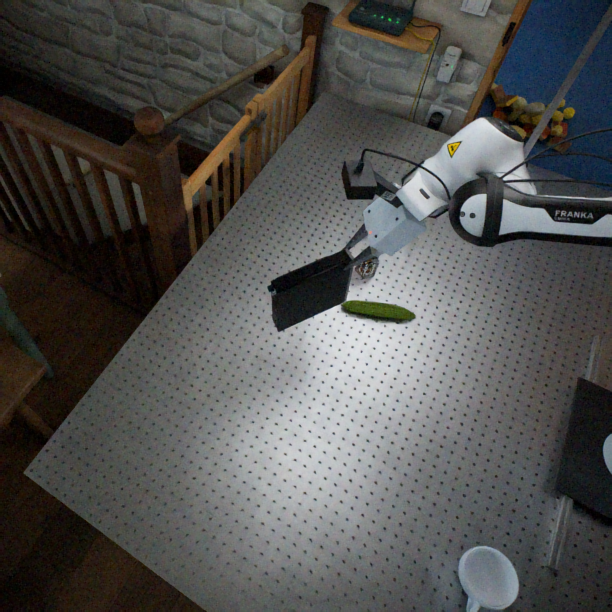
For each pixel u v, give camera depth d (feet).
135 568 5.580
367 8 5.757
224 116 8.723
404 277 4.705
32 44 10.154
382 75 6.616
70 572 5.564
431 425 3.921
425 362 4.220
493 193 2.372
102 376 4.175
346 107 6.113
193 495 3.649
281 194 5.314
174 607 5.373
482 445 3.831
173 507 3.605
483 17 5.499
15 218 7.579
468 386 4.097
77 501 3.634
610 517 3.466
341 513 3.573
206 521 3.552
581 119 9.783
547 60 10.888
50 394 6.727
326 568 3.417
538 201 2.303
